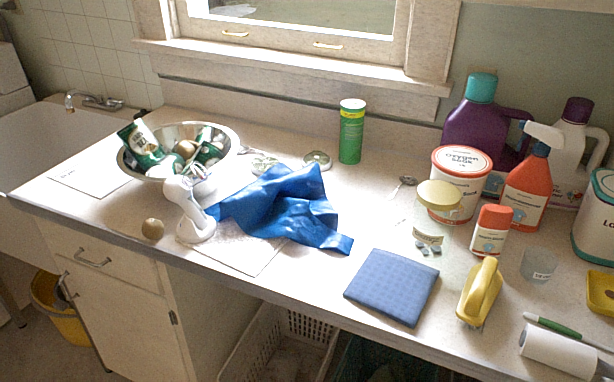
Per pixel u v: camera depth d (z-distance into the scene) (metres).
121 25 1.447
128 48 1.489
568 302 0.794
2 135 1.585
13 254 1.401
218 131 1.138
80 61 1.626
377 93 1.179
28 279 1.861
